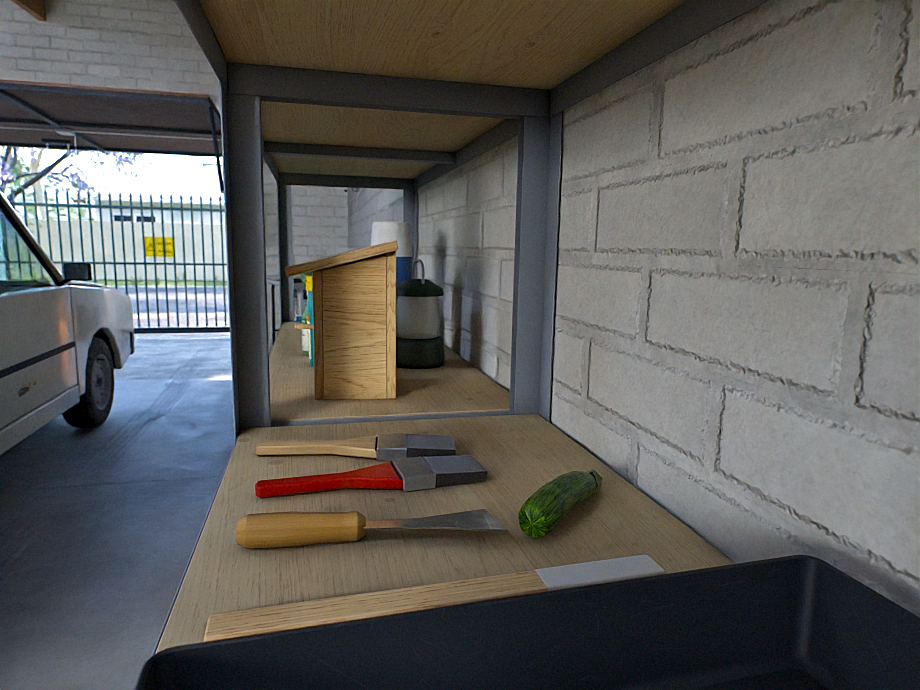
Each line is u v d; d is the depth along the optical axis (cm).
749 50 43.1
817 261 37.6
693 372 50.1
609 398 64.6
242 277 71.7
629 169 59.6
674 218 52.4
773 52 40.8
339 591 39.6
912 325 31.7
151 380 523.9
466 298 124.1
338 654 26.5
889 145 32.8
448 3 50.0
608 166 63.8
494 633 28.5
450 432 74.1
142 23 465.3
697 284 49.4
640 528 49.4
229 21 55.0
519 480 59.1
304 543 44.9
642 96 57.0
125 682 164.7
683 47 50.6
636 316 58.8
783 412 40.6
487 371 110.0
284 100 71.9
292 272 83.1
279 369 109.4
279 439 70.1
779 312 40.8
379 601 37.5
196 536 247.3
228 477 58.5
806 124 38.2
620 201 61.4
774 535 41.6
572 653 29.7
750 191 43.2
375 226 126.0
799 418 39.2
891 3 32.5
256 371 73.8
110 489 292.4
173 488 295.0
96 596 204.2
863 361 34.6
